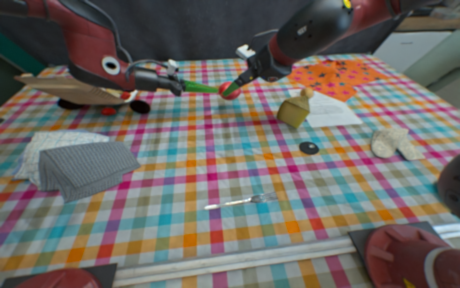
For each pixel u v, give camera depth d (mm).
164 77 445
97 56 336
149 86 424
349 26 259
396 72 853
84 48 319
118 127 577
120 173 447
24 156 434
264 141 545
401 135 522
